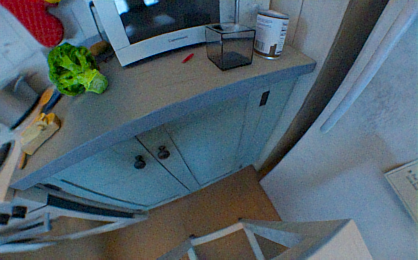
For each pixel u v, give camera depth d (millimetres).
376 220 187
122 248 719
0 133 255
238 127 479
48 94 275
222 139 495
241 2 276
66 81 212
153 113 217
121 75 302
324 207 389
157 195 676
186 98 227
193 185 761
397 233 131
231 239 775
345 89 226
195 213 894
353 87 172
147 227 831
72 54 208
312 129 371
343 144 275
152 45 297
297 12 272
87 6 318
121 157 326
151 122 230
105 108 232
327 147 332
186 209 913
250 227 477
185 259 703
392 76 120
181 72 276
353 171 256
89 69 228
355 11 166
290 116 507
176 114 243
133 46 277
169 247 751
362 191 231
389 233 149
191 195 973
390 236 145
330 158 330
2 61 221
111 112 223
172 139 368
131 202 611
